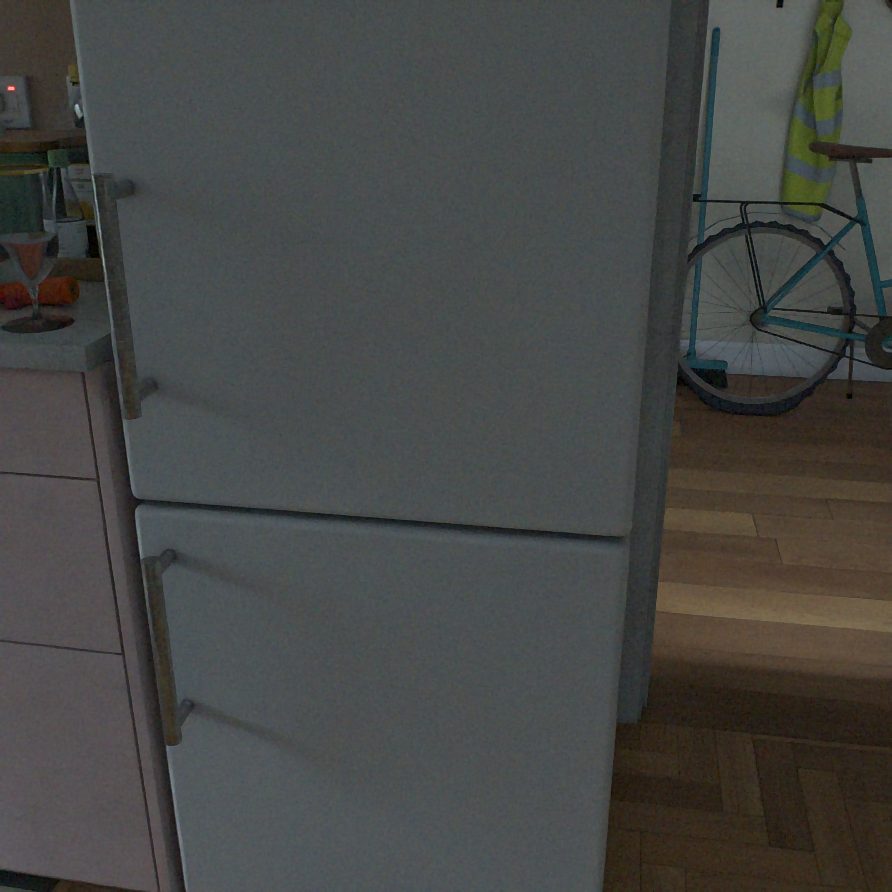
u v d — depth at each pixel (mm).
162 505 1201
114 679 1310
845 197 3665
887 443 3269
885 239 3694
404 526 1149
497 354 1042
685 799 1717
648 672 1929
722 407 3532
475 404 1067
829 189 3541
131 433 1157
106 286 1028
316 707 1257
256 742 1296
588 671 1165
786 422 3453
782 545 2599
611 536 1123
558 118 944
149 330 1103
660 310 1609
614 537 1121
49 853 1458
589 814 1243
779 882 1543
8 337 1148
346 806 1309
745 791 1735
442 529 1142
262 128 998
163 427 1146
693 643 2172
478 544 1129
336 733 1267
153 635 1185
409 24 936
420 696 1222
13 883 1542
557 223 981
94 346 1132
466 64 941
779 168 3670
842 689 2011
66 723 1355
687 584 2411
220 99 994
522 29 920
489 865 1303
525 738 1217
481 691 1203
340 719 1257
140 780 1370
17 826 1449
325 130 987
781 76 3554
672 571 2471
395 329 1052
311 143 995
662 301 1603
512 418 1065
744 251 3802
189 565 1211
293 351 1082
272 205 1025
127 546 1243
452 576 1151
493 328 1032
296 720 1271
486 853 1296
